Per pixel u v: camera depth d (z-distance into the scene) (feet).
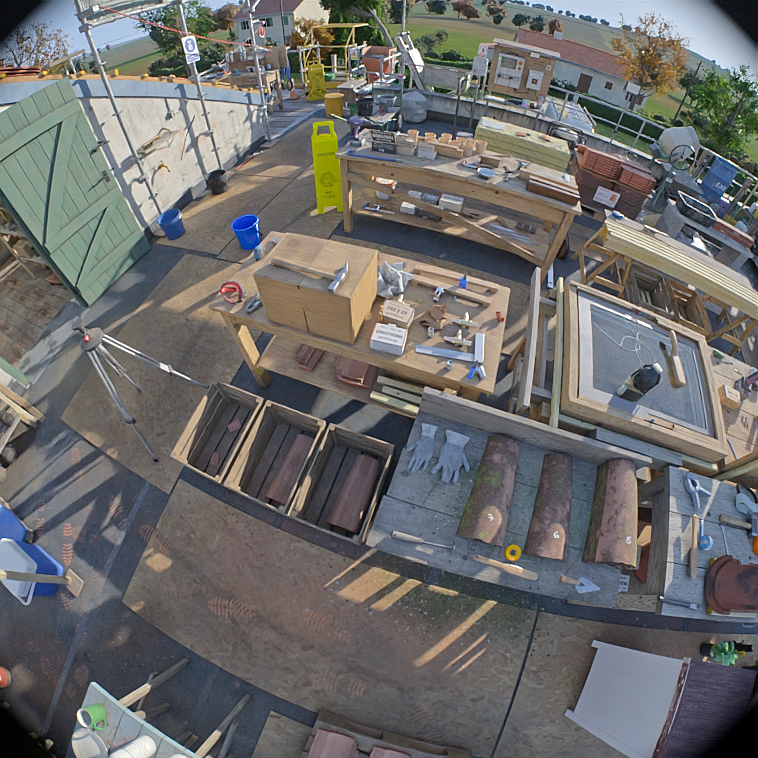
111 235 8.795
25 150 5.072
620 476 3.873
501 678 4.607
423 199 10.395
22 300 9.515
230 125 12.273
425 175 8.191
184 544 5.786
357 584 5.601
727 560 2.894
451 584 5.623
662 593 3.071
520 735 3.963
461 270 9.782
